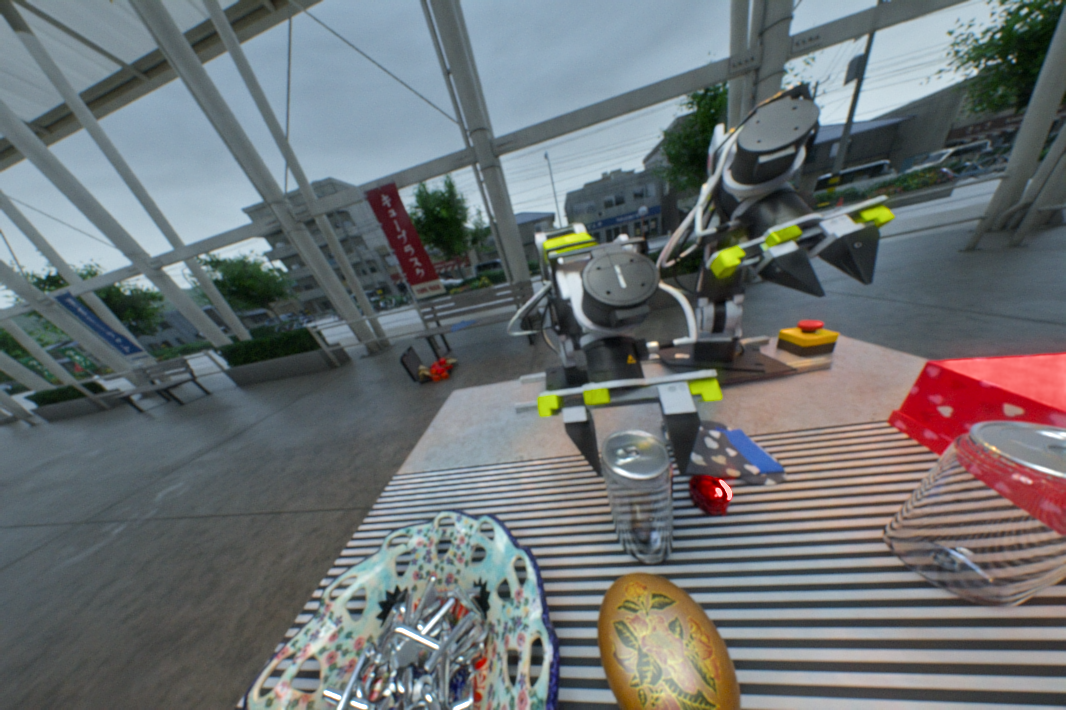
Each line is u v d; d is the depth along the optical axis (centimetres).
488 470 45.3
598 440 46.2
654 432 44.9
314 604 31.1
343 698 19.9
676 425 20.7
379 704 20.4
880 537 25.1
